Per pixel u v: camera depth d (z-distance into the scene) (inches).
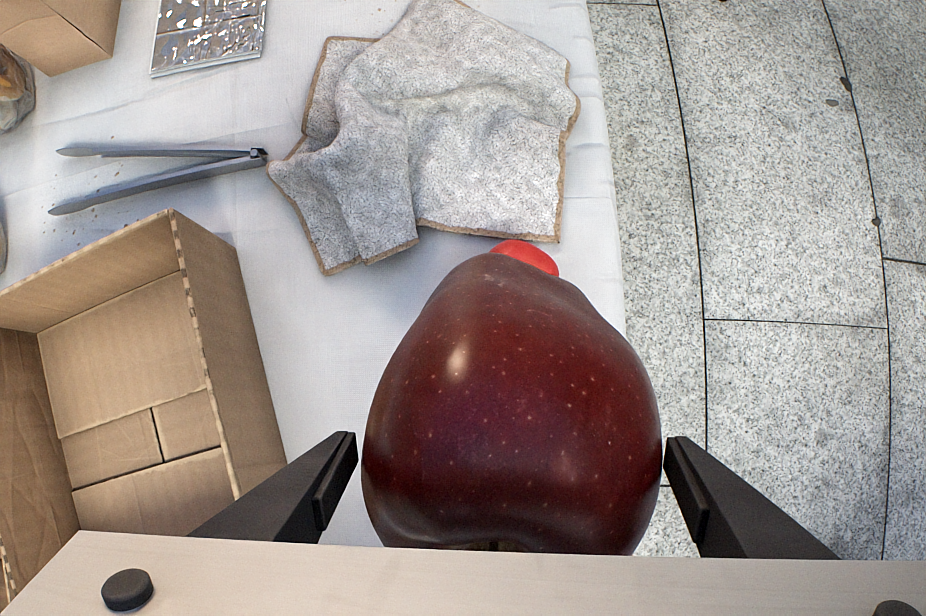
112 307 19.14
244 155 17.71
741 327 41.16
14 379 18.49
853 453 40.28
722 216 40.12
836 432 40.43
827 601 1.98
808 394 40.60
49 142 19.18
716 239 40.54
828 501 41.31
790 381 40.82
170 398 19.13
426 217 16.51
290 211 17.77
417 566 2.54
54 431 20.18
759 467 42.34
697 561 2.32
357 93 15.04
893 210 36.18
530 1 15.13
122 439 19.89
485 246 16.76
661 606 2.13
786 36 35.61
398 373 5.00
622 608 2.16
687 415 43.13
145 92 18.14
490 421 4.43
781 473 41.98
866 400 39.41
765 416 41.70
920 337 37.32
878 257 37.30
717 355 41.92
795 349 40.36
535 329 4.79
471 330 4.76
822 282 38.96
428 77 14.82
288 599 2.44
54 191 19.39
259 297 18.37
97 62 18.34
